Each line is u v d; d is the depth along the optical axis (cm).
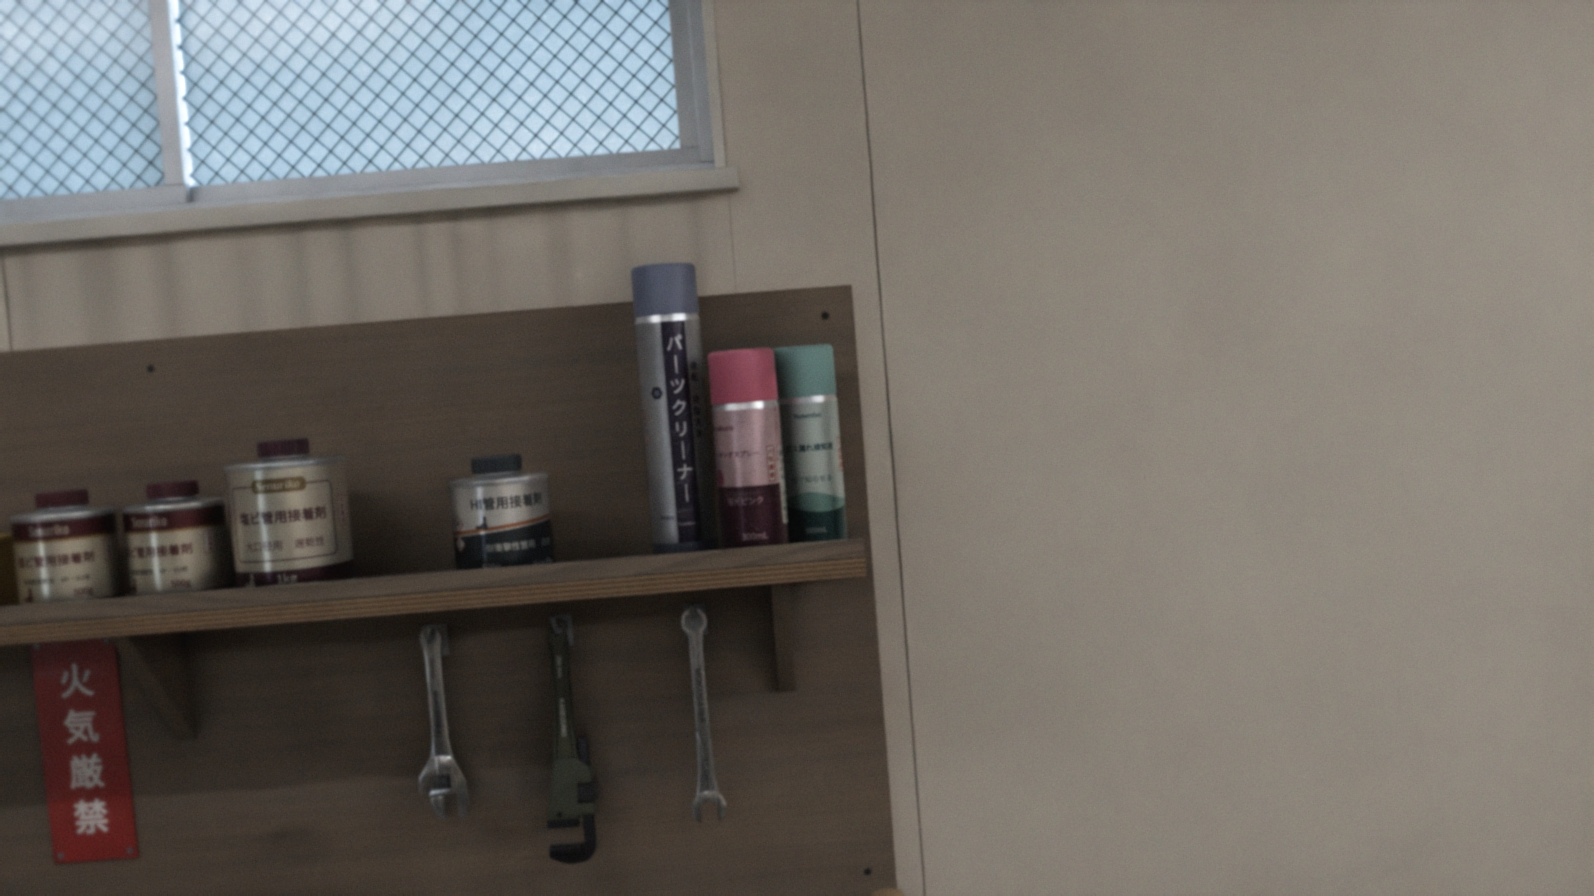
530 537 149.9
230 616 144.8
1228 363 166.8
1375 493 168.1
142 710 163.5
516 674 164.6
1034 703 168.1
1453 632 169.2
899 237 165.0
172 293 162.9
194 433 162.1
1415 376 167.6
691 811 165.9
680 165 170.1
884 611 167.1
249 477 147.0
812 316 163.5
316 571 148.5
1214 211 165.9
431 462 163.1
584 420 163.4
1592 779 170.6
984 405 166.2
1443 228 166.8
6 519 162.0
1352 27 165.3
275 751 164.2
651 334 152.9
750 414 148.3
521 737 164.9
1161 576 167.8
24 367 161.2
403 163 172.8
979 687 167.8
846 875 166.9
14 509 162.0
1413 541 168.5
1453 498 168.4
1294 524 168.0
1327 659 168.9
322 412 162.4
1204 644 168.4
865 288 165.2
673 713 165.3
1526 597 169.3
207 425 162.1
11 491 161.8
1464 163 166.5
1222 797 169.4
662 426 153.3
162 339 161.5
